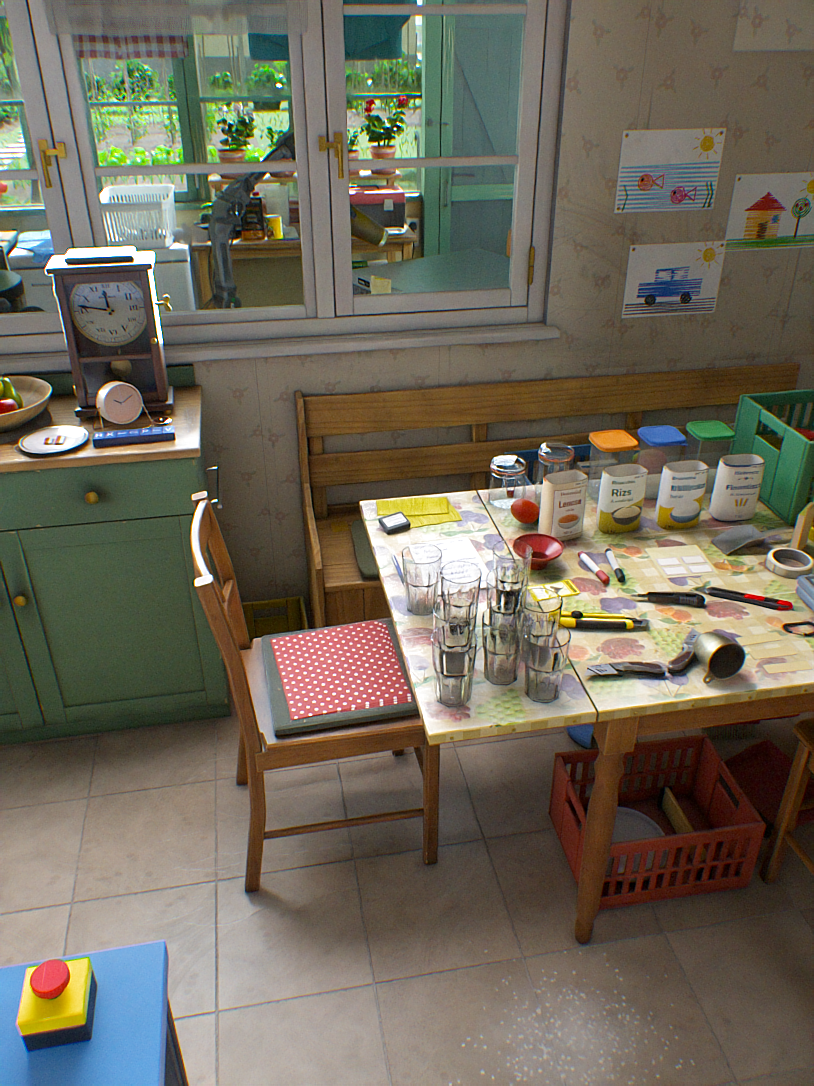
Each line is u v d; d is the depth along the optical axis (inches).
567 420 109.79
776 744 100.12
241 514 107.95
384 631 86.65
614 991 74.99
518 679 64.19
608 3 87.30
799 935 79.49
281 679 80.41
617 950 78.25
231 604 83.35
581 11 87.21
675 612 71.26
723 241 101.80
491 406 104.75
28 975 39.40
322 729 76.23
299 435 99.72
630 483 79.45
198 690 99.86
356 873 85.37
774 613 71.12
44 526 86.15
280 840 88.68
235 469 104.83
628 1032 71.98
